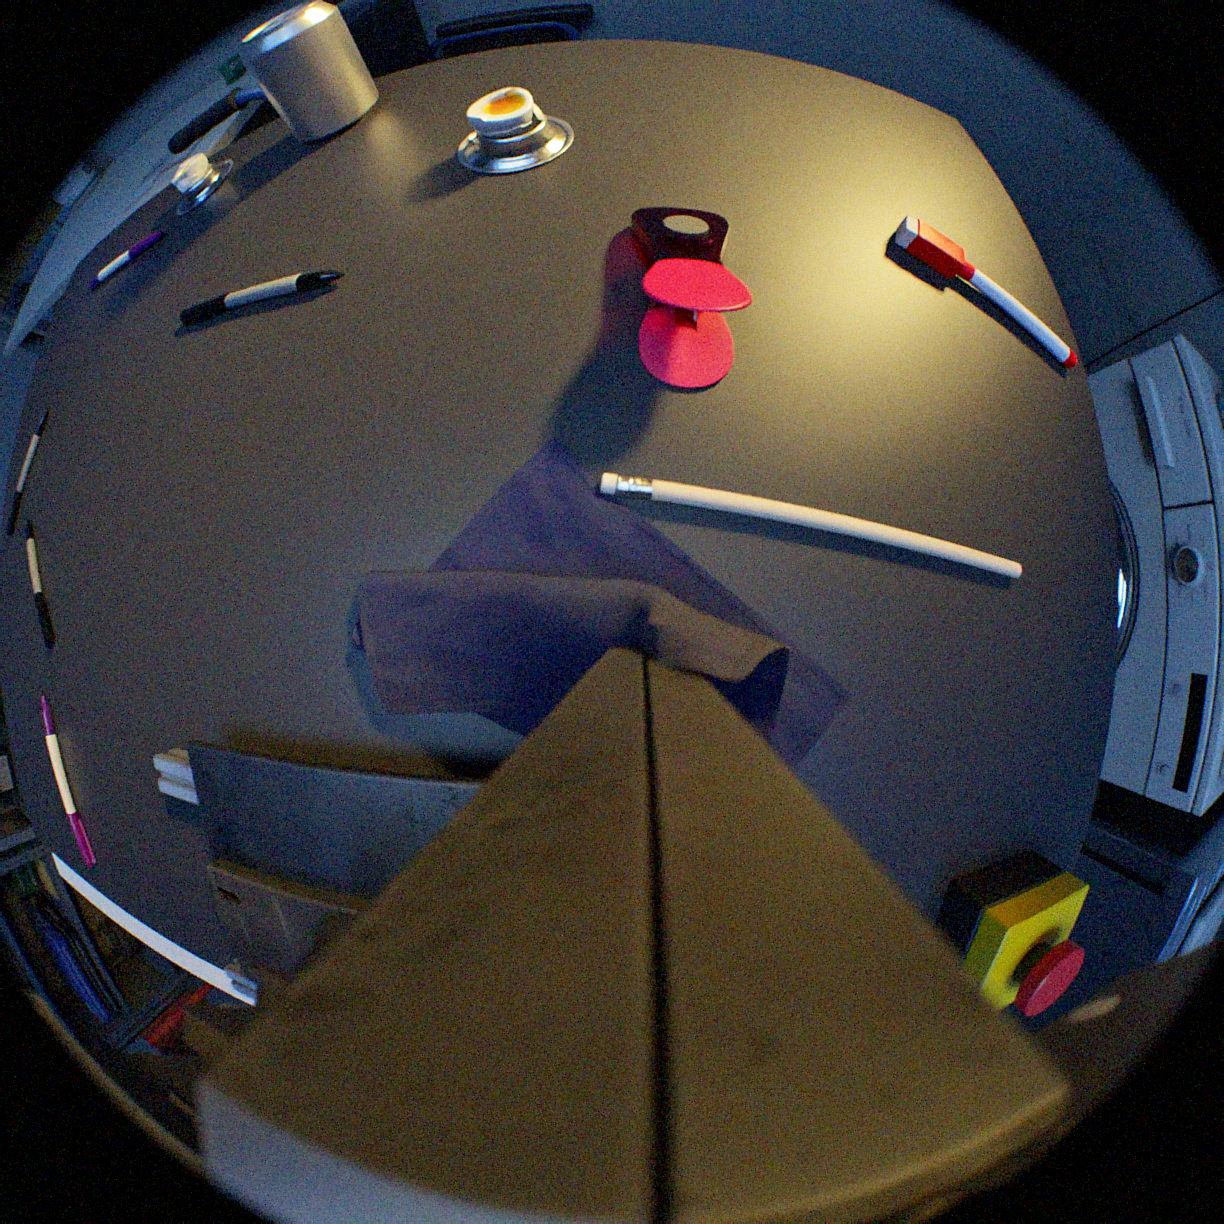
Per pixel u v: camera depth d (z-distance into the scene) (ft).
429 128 0.558
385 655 0.540
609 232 0.563
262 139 0.556
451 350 0.570
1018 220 0.546
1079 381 0.556
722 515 0.571
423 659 0.531
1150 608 1.135
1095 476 0.561
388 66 1.030
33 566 0.562
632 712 0.203
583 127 0.557
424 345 0.570
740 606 0.570
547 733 0.177
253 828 0.500
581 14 1.050
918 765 0.576
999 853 0.578
